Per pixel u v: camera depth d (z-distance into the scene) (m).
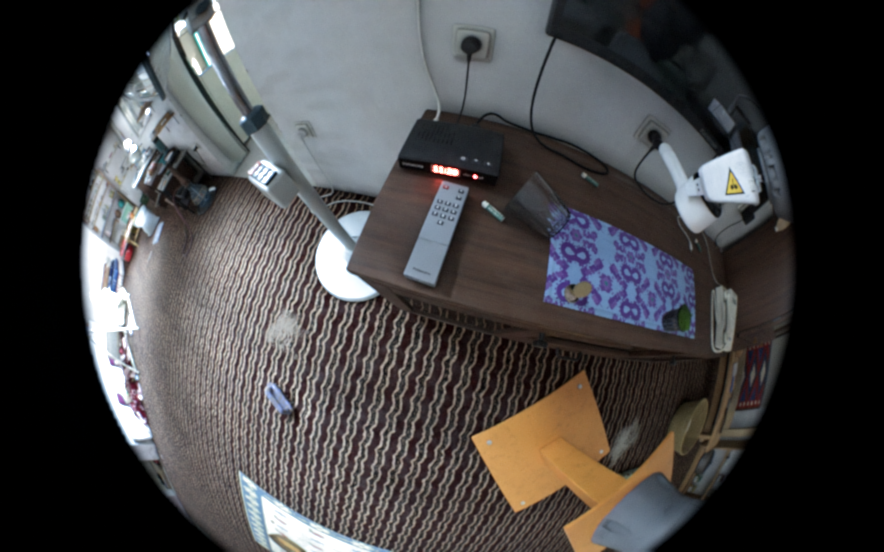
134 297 0.739
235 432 0.584
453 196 0.351
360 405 0.705
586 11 0.107
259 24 0.190
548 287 0.323
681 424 0.455
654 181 0.399
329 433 0.655
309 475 0.566
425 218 0.361
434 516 0.522
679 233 0.364
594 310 0.309
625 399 0.668
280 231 0.938
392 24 0.270
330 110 0.535
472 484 0.589
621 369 0.720
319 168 0.795
